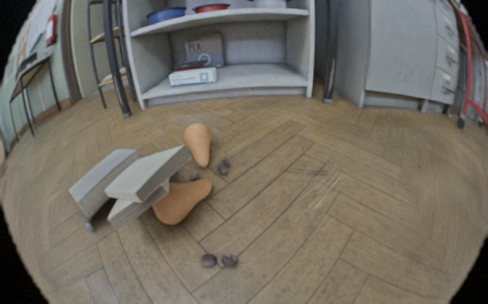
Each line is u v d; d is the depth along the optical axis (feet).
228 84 2.272
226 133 1.675
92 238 0.730
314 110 2.012
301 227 0.862
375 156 1.271
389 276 0.512
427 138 1.420
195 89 2.295
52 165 1.337
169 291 0.578
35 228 0.534
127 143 1.641
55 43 2.577
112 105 2.882
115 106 2.787
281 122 1.797
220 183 1.162
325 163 1.259
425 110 2.004
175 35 3.071
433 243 0.525
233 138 1.598
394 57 1.564
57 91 3.636
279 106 2.130
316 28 3.004
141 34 2.012
